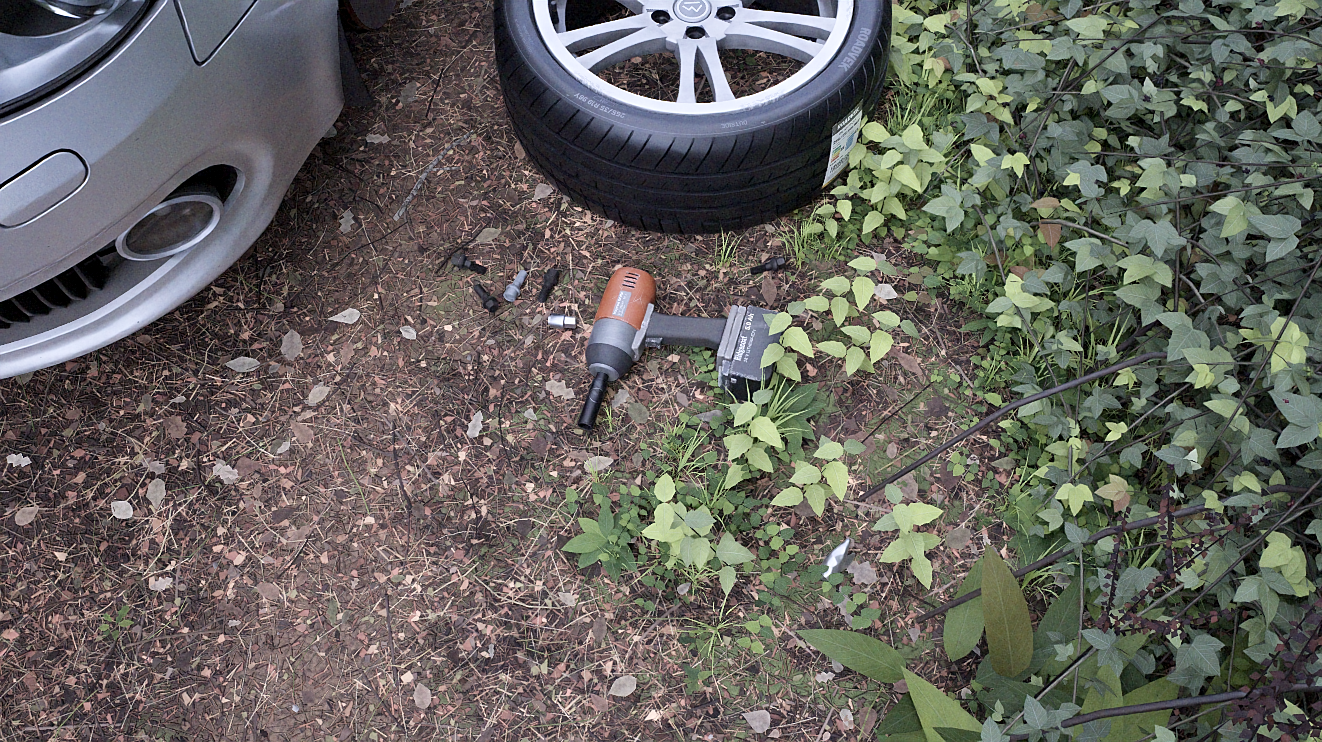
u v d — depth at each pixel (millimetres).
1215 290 1501
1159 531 1693
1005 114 2019
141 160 1313
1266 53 1669
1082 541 1407
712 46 1935
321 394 1889
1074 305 1722
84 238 1330
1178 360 1584
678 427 1825
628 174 1875
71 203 1280
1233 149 2039
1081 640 1528
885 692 1668
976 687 1661
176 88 1305
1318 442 1345
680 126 1811
